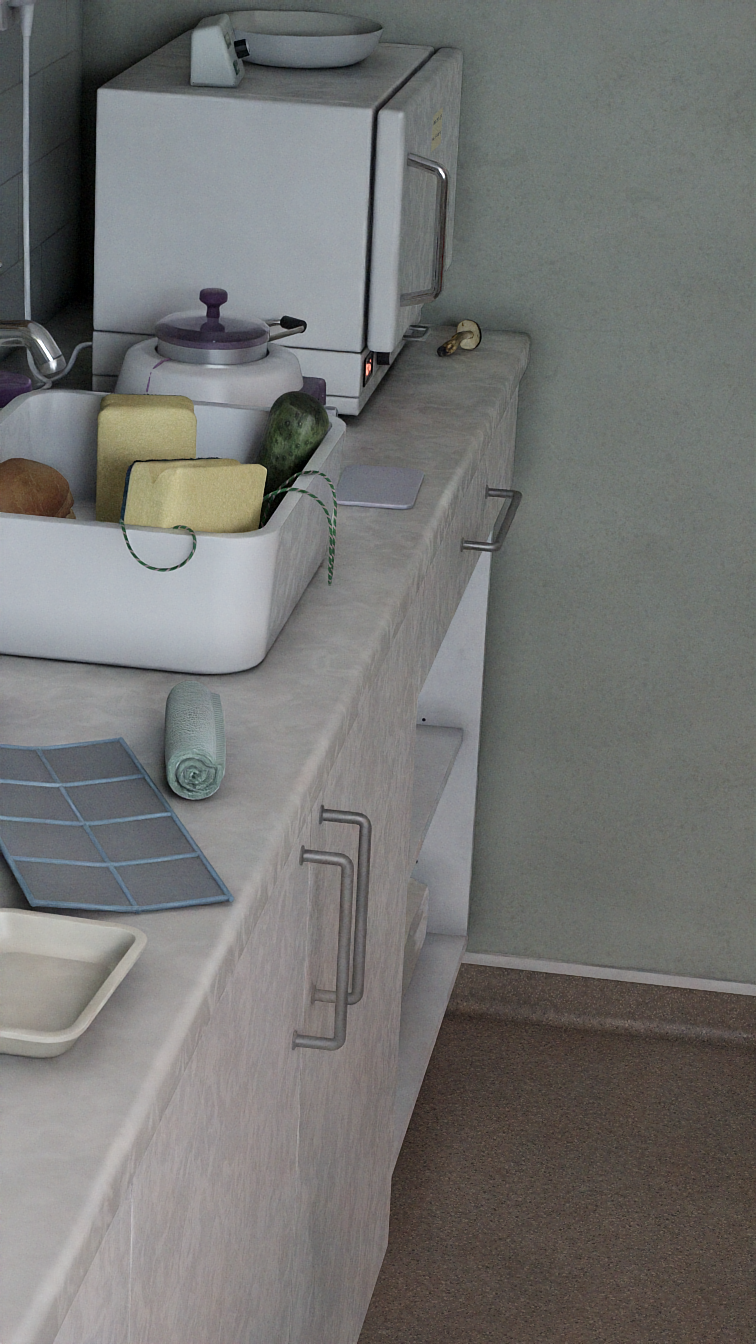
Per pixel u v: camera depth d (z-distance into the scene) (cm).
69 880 211.7
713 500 372.1
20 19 321.1
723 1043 394.2
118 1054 189.9
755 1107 378.6
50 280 362.0
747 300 363.3
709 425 369.1
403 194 318.9
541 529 376.9
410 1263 340.6
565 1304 334.1
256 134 317.8
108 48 365.7
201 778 227.2
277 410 273.4
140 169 321.1
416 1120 371.5
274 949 231.6
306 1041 244.7
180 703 235.8
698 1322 332.0
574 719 384.5
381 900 290.6
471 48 358.7
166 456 273.6
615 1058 389.1
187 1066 201.4
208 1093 210.0
